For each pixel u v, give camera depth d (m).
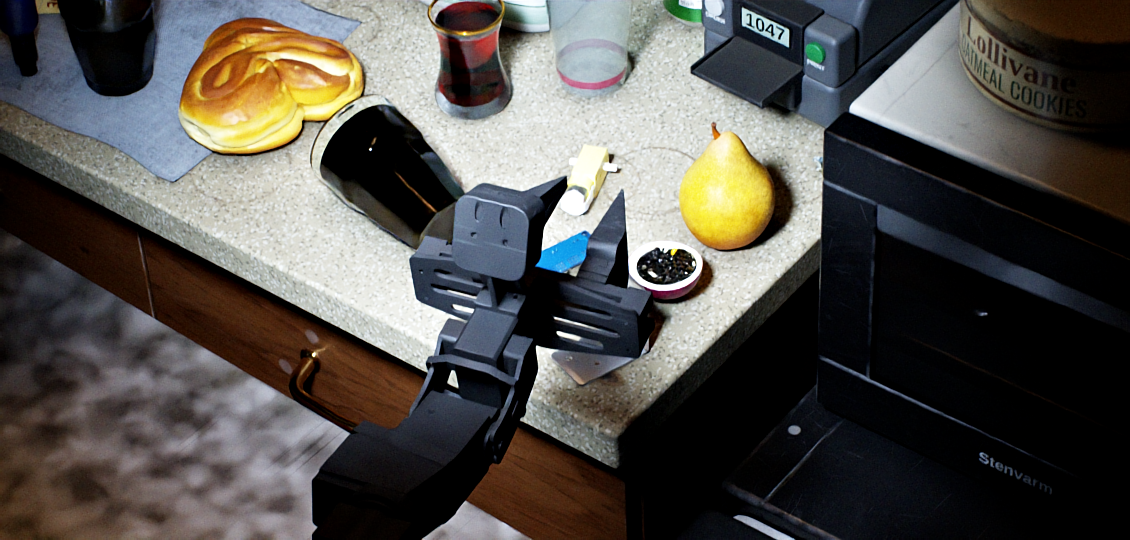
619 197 1.725
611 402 1.940
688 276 1.994
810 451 1.979
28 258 2.188
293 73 2.165
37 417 2.051
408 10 2.299
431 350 1.998
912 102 1.842
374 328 2.029
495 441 1.596
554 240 2.072
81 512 1.975
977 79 1.841
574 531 2.065
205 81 2.156
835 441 1.985
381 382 2.115
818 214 2.081
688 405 2.019
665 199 2.102
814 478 1.958
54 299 2.150
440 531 1.947
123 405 2.057
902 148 1.809
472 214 1.587
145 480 1.997
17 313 2.139
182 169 2.151
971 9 1.820
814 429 1.995
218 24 2.295
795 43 2.115
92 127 2.198
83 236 2.279
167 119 2.202
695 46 2.245
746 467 1.969
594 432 1.927
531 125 2.177
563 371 1.965
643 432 1.947
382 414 2.141
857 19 2.103
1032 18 1.773
